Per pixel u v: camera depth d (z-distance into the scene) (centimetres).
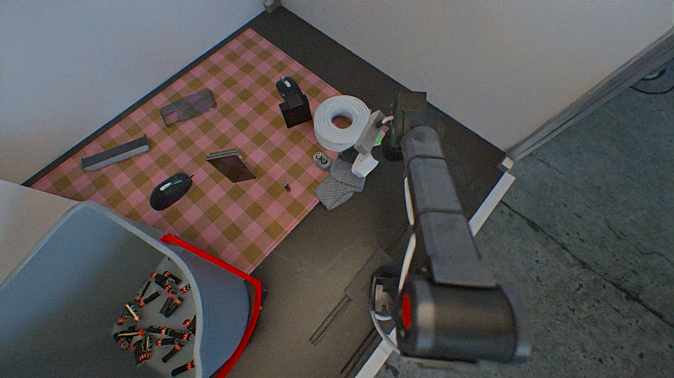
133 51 73.0
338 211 69.0
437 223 24.3
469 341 18.3
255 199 70.3
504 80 59.2
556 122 54.9
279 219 68.3
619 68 43.1
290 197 70.4
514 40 51.8
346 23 80.7
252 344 58.4
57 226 41.6
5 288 38.7
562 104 54.3
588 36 43.7
